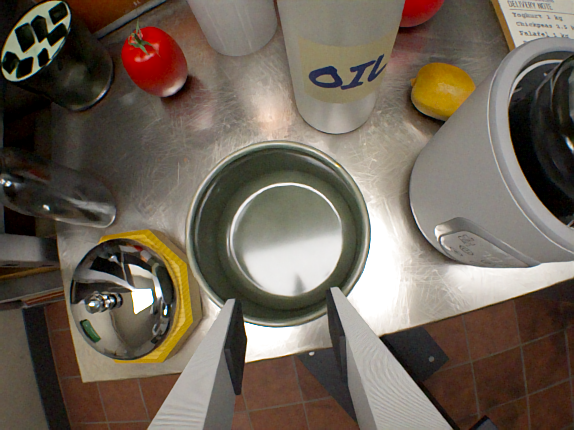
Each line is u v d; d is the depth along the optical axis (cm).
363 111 25.0
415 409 6.4
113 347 23.1
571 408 99.3
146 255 24.2
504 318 106.4
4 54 23.8
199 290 28.3
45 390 111.3
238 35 27.1
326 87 20.4
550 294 66.6
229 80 30.1
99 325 23.1
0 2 26.0
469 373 105.7
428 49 28.5
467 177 15.2
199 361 9.0
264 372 113.0
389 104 28.3
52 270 63.3
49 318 123.4
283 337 27.3
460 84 23.5
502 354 105.1
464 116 15.5
